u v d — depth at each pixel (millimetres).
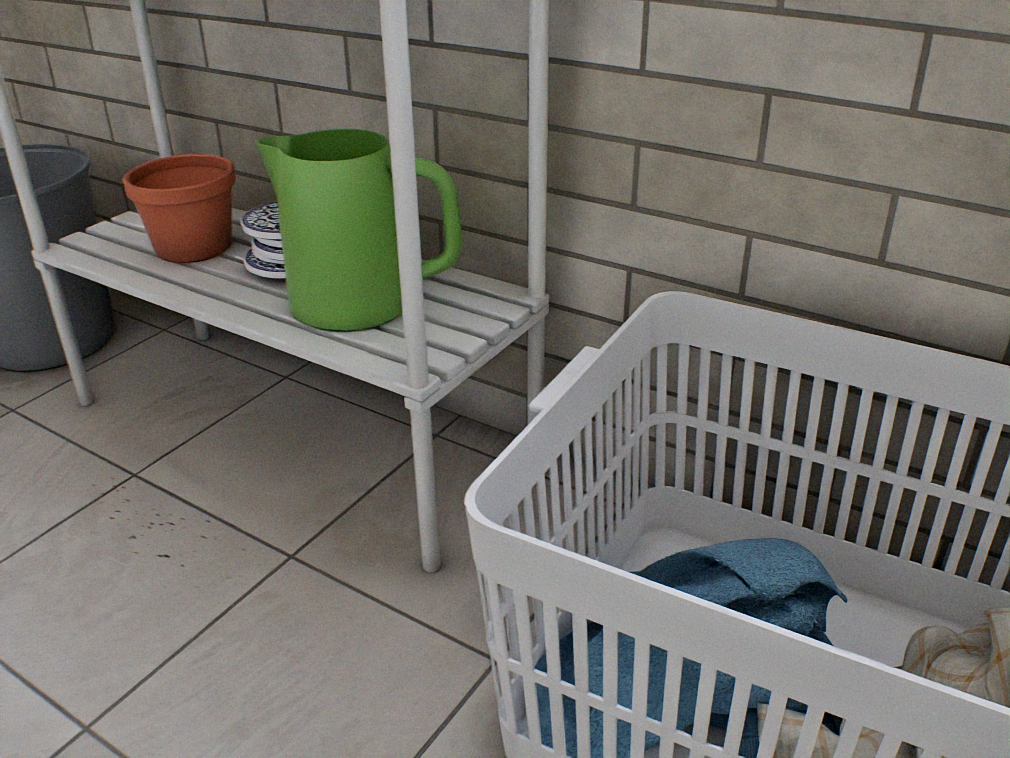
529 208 881
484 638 828
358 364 820
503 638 611
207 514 979
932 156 697
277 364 1243
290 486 1017
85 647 819
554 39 830
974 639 701
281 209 838
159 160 1031
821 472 885
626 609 531
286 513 978
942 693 443
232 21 1040
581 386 707
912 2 655
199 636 831
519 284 986
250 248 1041
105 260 1037
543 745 662
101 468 1047
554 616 570
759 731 667
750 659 500
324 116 1030
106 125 1265
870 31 681
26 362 1221
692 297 815
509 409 1082
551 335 994
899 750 636
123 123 1242
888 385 758
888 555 826
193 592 878
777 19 714
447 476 1031
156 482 1025
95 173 1334
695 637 513
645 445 882
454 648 818
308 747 730
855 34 688
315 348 845
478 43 876
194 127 1163
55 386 1200
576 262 932
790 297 819
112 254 1033
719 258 841
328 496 1002
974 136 674
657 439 890
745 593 702
